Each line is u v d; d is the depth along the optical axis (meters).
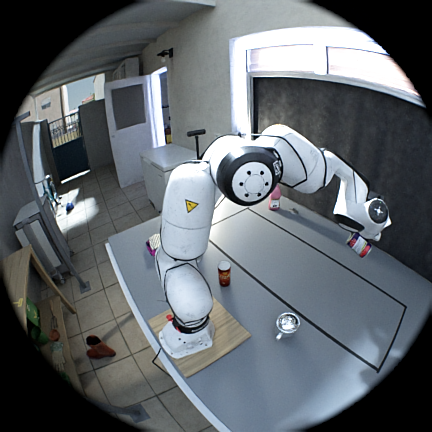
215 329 0.723
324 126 1.083
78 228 2.607
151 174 2.437
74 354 1.080
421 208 0.716
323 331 0.676
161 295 0.878
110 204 3.161
